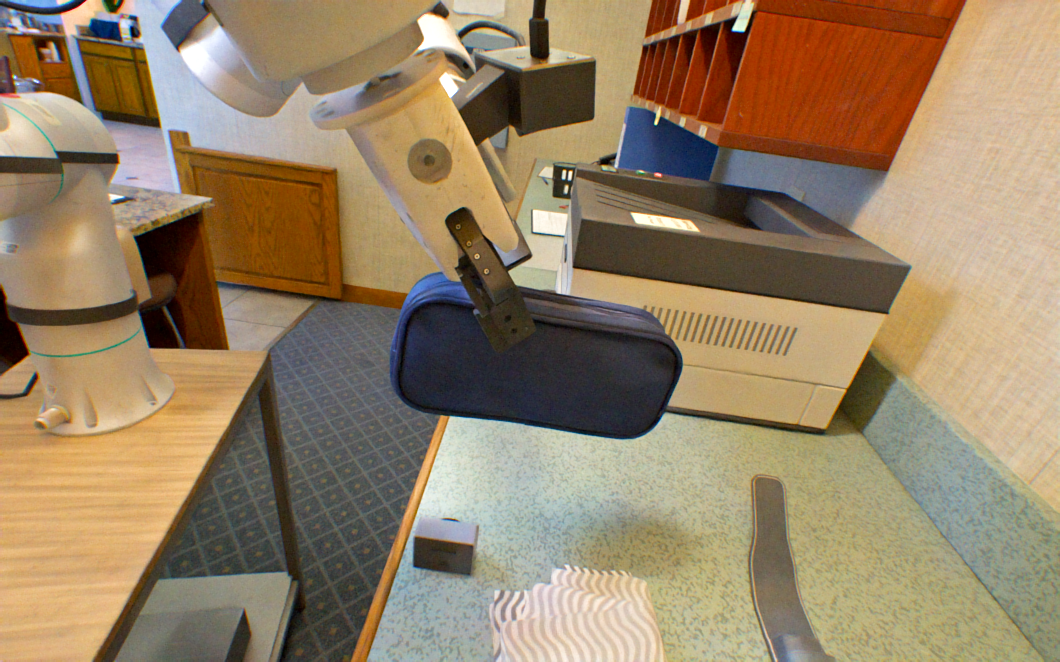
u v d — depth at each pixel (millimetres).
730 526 508
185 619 972
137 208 1505
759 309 586
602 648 364
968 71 616
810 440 656
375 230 2563
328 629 1227
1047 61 516
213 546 1379
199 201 1635
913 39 657
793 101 701
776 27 662
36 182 528
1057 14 513
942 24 648
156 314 1877
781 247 550
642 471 562
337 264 2580
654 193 831
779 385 633
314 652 1177
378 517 1534
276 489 1043
